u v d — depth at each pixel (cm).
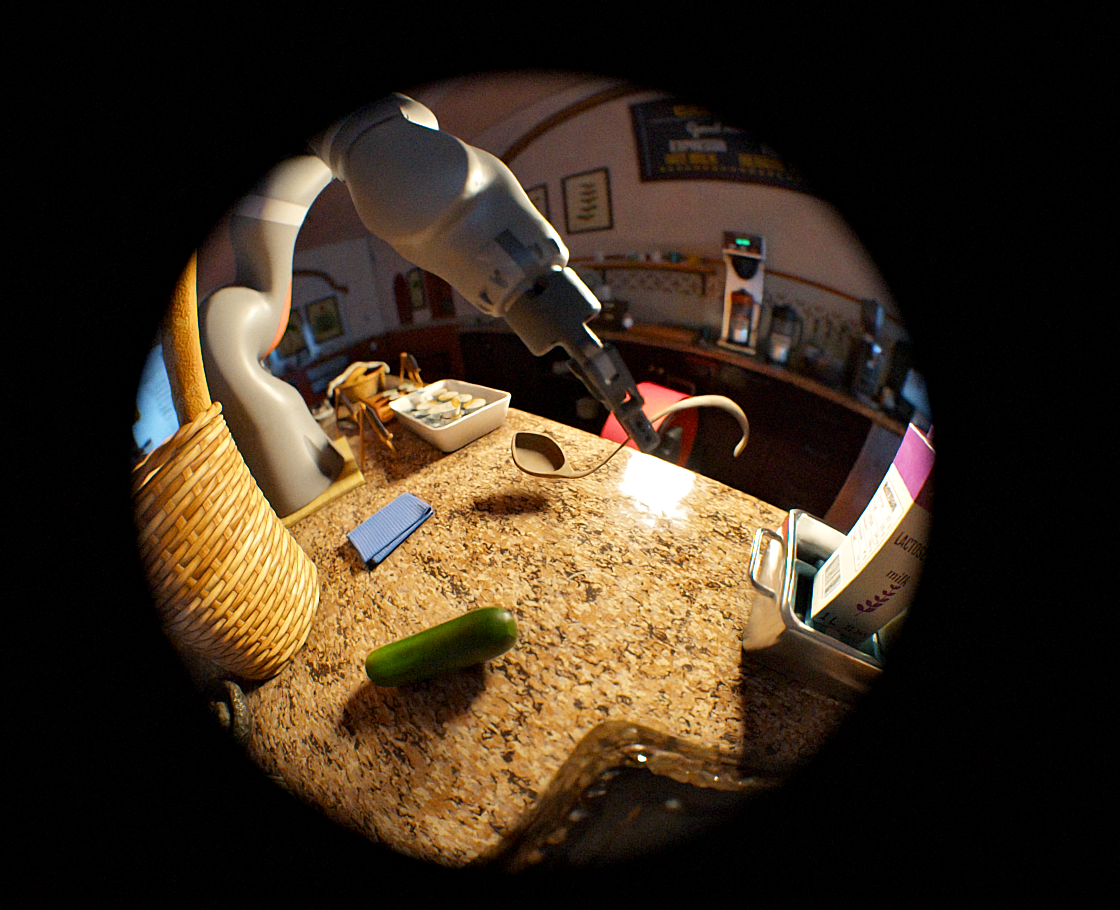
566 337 19.2
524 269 16.6
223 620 11.5
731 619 20.5
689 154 82.0
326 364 503.5
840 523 96.3
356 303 487.6
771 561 21.2
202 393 12.5
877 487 70.2
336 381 85.6
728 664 17.0
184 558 8.7
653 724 14.6
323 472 44.5
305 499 39.0
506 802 10.3
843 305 75.5
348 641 21.7
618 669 19.3
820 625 13.7
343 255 403.1
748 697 13.7
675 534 30.8
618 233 164.4
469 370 294.9
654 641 20.8
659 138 83.7
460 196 11.8
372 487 44.1
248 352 25.3
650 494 37.1
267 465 33.5
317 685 16.8
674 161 93.1
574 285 18.3
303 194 15.9
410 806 8.9
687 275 150.4
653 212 135.0
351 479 45.0
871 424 66.8
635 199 135.7
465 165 10.1
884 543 8.0
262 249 17.7
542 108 102.2
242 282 20.5
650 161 103.4
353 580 28.3
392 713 16.2
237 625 12.8
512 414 62.4
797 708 10.5
